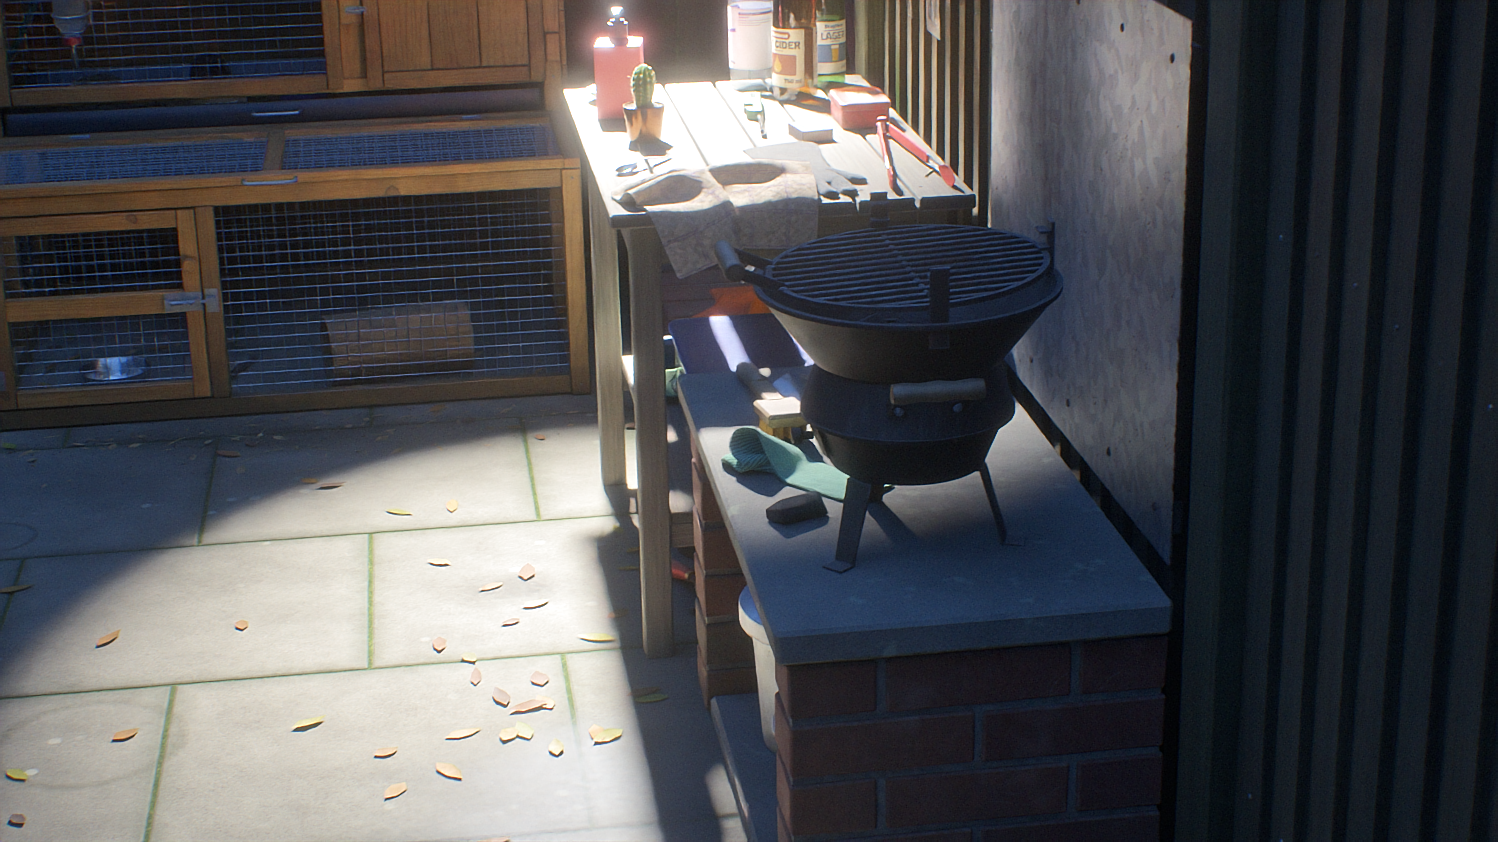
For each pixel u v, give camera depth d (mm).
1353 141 2203
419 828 3280
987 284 2720
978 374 2759
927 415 2742
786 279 2785
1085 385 3034
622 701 3633
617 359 4400
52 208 4694
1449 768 2079
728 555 3495
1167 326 2682
